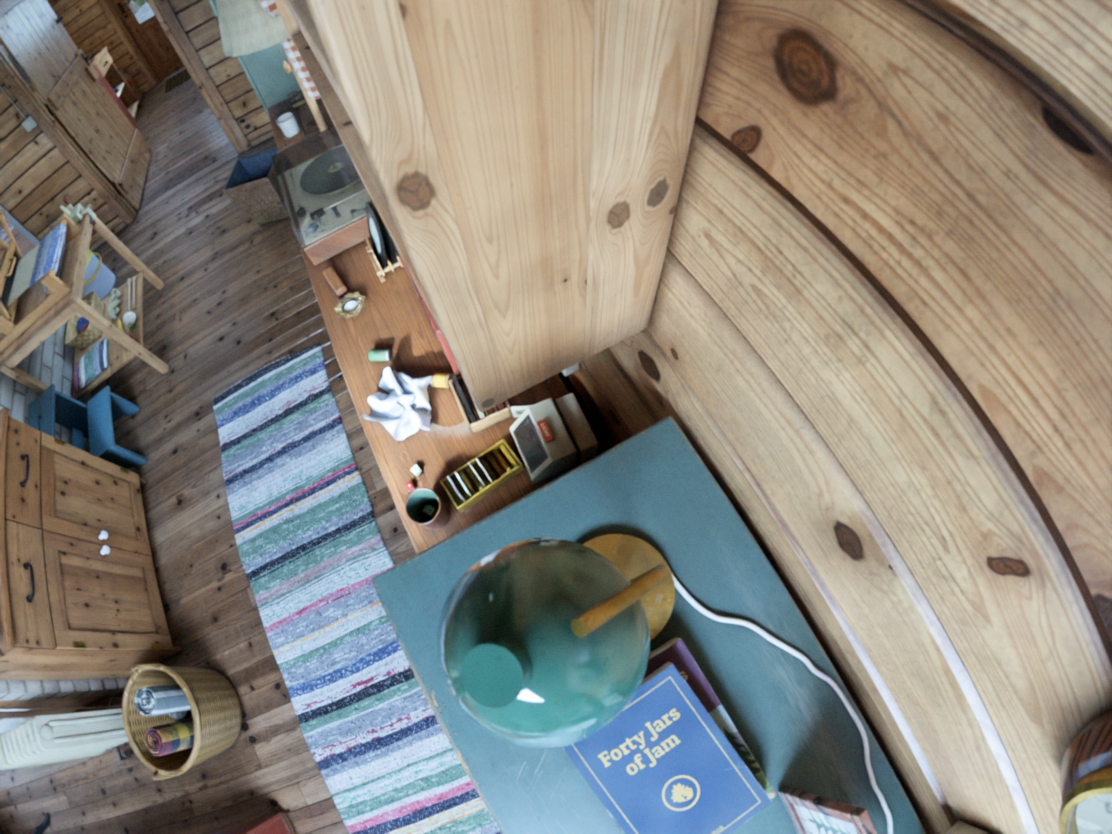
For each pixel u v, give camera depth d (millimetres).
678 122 273
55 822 1089
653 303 490
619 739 377
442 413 981
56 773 1197
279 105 1718
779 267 290
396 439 955
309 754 1328
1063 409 143
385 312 1090
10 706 938
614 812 350
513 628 226
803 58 181
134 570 1412
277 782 1282
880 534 316
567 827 384
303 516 1657
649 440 538
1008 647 211
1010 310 152
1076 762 139
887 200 188
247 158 2112
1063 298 125
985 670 236
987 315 165
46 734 837
